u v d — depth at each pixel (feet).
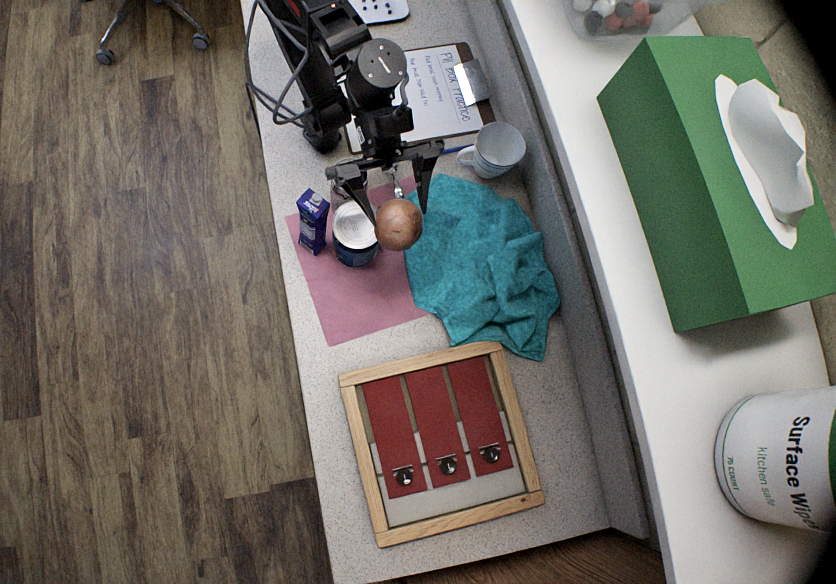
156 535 4.932
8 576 4.810
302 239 2.817
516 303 2.757
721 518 1.163
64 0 6.339
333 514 2.649
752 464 1.046
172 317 5.405
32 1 6.350
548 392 2.789
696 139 1.078
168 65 6.080
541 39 1.454
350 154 3.089
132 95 5.988
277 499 5.018
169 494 5.020
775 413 1.032
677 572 1.137
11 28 6.251
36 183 5.740
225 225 5.629
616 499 2.526
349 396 2.683
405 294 2.901
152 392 5.235
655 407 1.224
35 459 5.075
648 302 1.282
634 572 2.104
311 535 4.947
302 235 2.761
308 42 2.105
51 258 5.542
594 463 2.706
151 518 4.967
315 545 4.927
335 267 2.933
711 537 1.153
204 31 5.870
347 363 2.818
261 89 3.186
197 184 5.733
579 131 1.387
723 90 1.110
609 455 2.549
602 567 2.258
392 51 1.807
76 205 5.678
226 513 4.986
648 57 1.147
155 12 6.266
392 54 1.808
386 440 2.650
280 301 5.448
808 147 1.190
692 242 1.138
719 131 1.085
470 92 3.145
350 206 2.627
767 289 1.003
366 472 2.602
